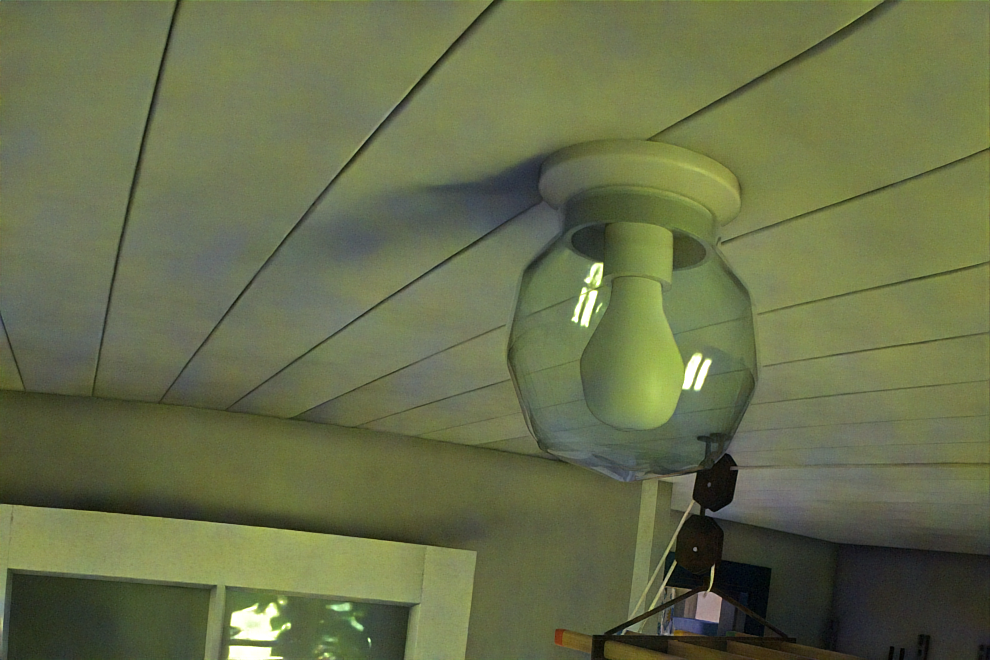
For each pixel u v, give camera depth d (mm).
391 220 585
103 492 1614
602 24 302
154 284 805
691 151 400
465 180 497
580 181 434
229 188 550
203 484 1656
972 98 290
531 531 1829
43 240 677
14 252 711
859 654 2620
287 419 1677
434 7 310
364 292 777
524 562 1834
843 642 2694
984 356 594
